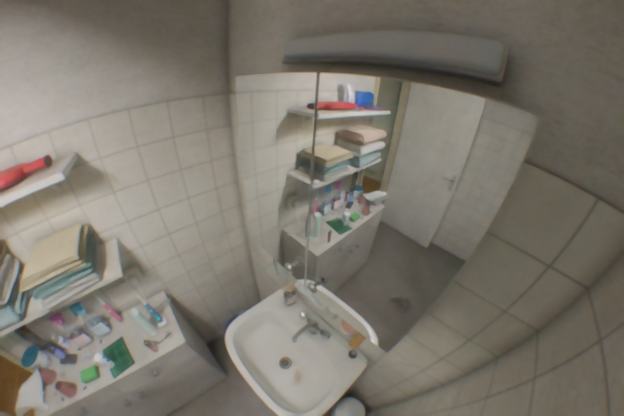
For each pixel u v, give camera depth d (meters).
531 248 0.263
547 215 0.231
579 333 0.157
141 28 0.451
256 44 0.586
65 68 0.336
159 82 0.595
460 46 0.197
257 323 0.977
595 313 0.144
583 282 0.192
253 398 1.131
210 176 0.933
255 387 0.651
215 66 0.717
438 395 0.484
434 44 0.219
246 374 0.692
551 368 0.172
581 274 0.195
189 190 0.880
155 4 0.435
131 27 0.426
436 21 0.252
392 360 0.674
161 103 0.633
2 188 0.219
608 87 0.109
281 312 0.967
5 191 0.234
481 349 0.384
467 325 0.403
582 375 0.108
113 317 0.750
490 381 0.308
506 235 0.295
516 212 0.272
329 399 0.631
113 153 0.573
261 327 0.993
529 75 0.192
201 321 1.279
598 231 0.166
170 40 0.544
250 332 0.949
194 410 0.973
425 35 0.221
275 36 0.516
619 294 0.113
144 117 0.609
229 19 0.634
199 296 1.180
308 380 0.794
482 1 0.186
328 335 0.807
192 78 0.677
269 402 0.606
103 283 0.510
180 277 1.021
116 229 0.677
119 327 0.719
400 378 0.680
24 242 0.376
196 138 0.803
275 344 0.940
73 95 0.393
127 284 0.785
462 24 0.227
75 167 0.480
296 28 0.456
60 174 0.330
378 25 0.323
